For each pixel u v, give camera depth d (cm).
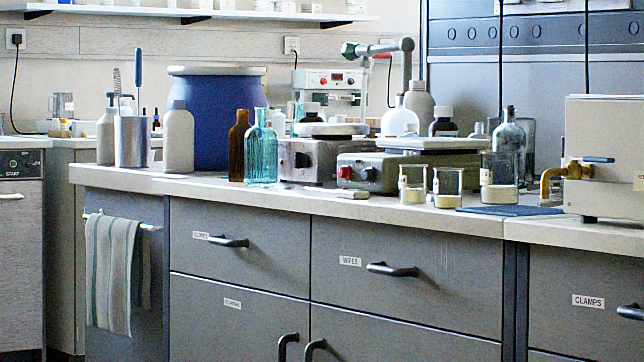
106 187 398.9
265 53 703.0
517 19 361.7
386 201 291.7
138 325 392.8
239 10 699.4
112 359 405.4
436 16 386.4
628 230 237.5
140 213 390.2
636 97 254.4
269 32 703.6
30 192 578.0
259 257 320.6
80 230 580.5
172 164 374.0
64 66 653.6
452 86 382.5
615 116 240.4
